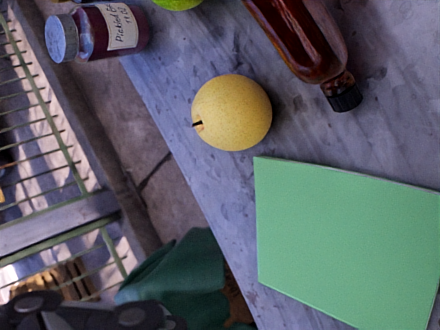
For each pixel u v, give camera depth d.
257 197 0.422
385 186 0.276
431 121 0.221
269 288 0.481
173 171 1.862
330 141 0.316
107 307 0.097
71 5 1.953
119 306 0.096
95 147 2.269
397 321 0.312
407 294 0.292
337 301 0.375
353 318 0.362
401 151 0.256
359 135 0.286
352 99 0.253
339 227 0.338
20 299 0.108
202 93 0.340
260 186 0.410
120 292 1.623
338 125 0.301
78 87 2.320
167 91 0.489
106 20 0.415
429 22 0.191
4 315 0.100
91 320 0.092
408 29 0.203
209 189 0.506
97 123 2.310
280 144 0.371
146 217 2.292
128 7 0.430
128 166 2.227
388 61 0.228
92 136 2.278
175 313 1.491
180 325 0.147
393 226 0.283
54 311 0.099
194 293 1.534
